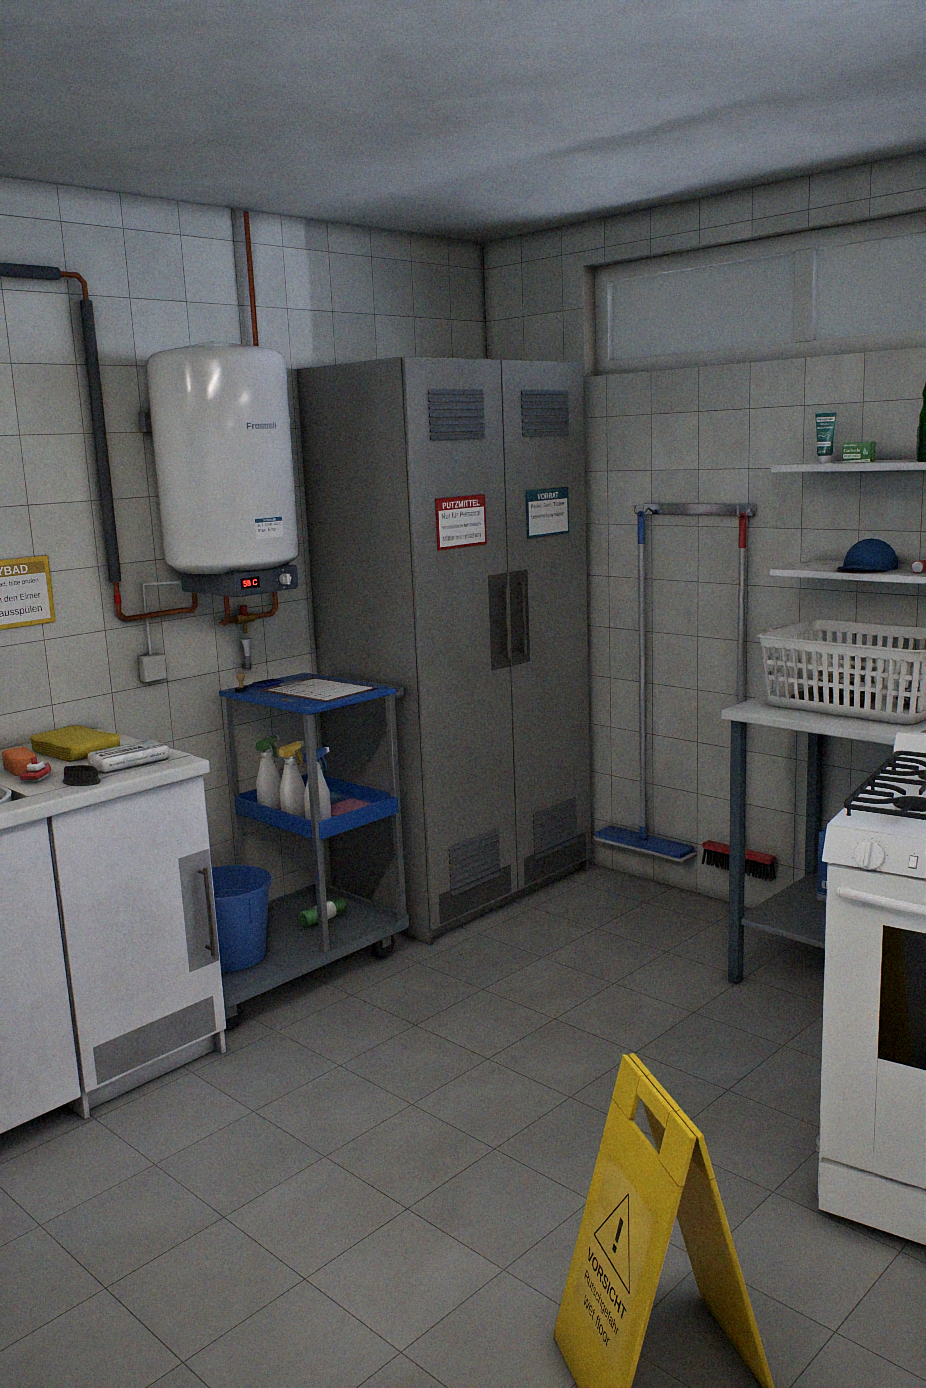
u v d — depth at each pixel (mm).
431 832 3908
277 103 2590
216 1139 2919
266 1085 3158
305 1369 2177
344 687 3737
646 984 3647
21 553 3317
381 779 4017
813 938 3426
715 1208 1941
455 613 3864
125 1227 2599
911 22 2239
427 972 3794
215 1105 3071
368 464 3767
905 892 2273
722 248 3877
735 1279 1985
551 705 4298
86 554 3463
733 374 3856
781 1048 3237
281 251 3838
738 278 3888
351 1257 2473
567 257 4243
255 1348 2233
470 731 3990
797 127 2982
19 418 3265
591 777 4622
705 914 4159
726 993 3567
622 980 3681
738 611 3937
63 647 3445
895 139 3150
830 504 3699
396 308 4232
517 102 2659
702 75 2516
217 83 2433
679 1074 3127
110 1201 2692
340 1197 2672
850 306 3637
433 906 3960
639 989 3616
